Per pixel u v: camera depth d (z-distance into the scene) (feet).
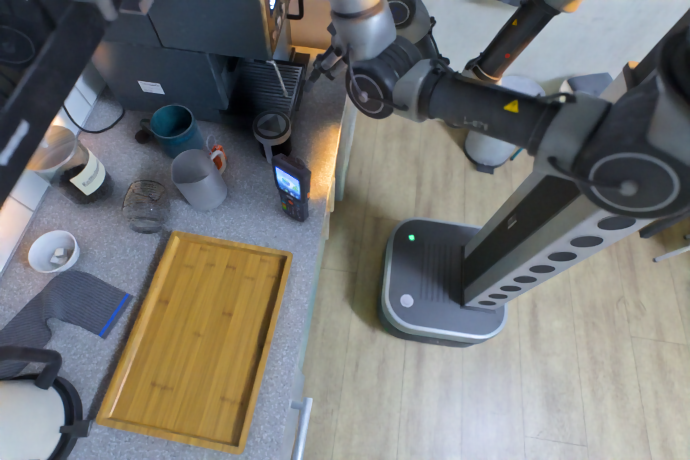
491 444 4.790
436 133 6.825
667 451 4.816
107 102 3.079
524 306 5.547
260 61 2.432
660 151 1.182
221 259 2.523
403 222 5.110
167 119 2.835
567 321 5.474
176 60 2.464
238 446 2.020
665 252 5.978
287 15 2.874
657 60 1.109
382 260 5.519
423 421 4.876
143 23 2.242
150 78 2.649
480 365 5.184
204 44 2.314
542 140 1.475
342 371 5.099
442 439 4.797
